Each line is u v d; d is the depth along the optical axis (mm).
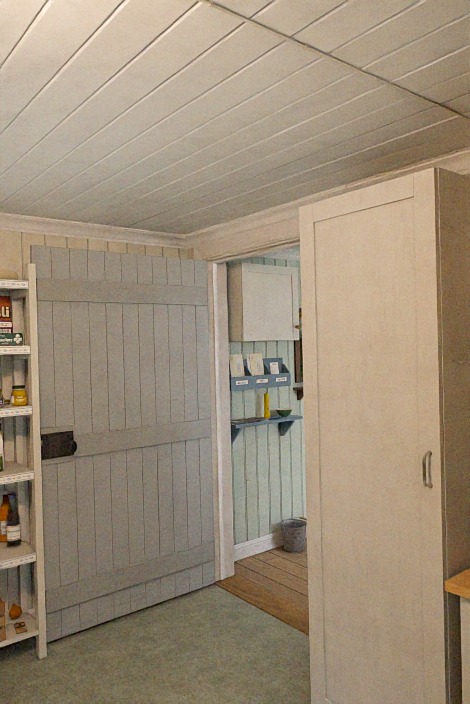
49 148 1876
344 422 1929
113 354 2926
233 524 3698
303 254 2052
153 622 2892
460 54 1325
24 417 2853
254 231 2953
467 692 1587
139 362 3023
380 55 1320
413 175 1681
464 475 1714
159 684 2360
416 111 1650
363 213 1841
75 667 2501
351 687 1936
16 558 2511
